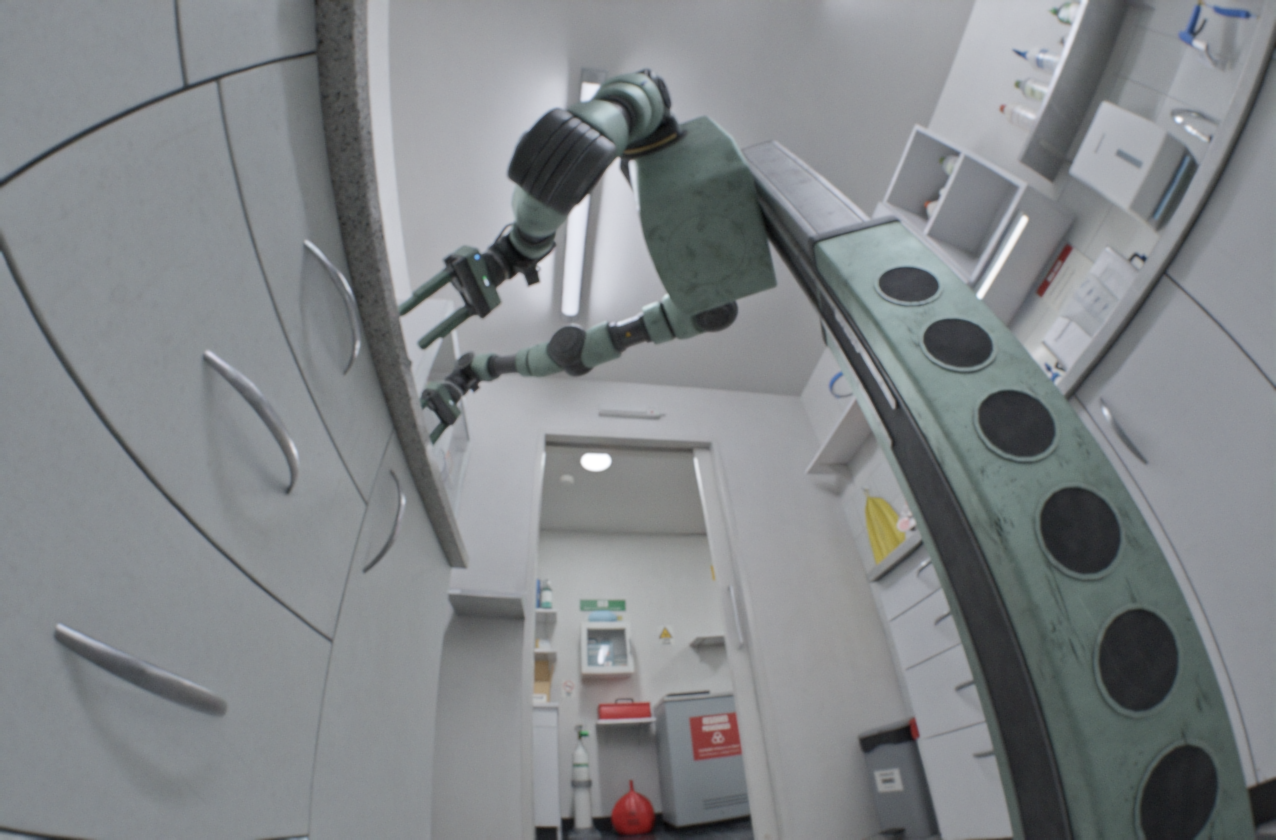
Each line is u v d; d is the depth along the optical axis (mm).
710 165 588
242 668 220
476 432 2247
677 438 2452
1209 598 323
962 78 1298
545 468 3246
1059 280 1056
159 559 157
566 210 437
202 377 198
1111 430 547
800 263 562
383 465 528
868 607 1944
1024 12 878
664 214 622
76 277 91
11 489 63
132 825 78
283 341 289
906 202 1556
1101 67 675
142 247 130
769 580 1975
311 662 319
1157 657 133
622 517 3843
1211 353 349
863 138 1643
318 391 355
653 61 1395
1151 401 466
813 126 1612
